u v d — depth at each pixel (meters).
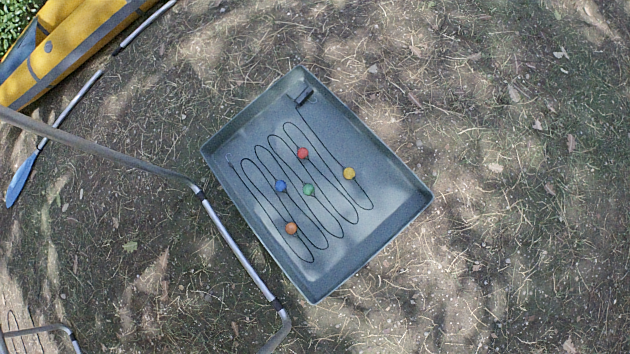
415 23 0.831
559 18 0.750
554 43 0.731
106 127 0.935
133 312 0.702
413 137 0.722
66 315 0.734
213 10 1.008
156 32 1.042
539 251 0.577
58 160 0.948
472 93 0.731
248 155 0.777
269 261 0.692
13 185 0.971
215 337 0.649
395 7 0.863
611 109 0.628
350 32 0.856
